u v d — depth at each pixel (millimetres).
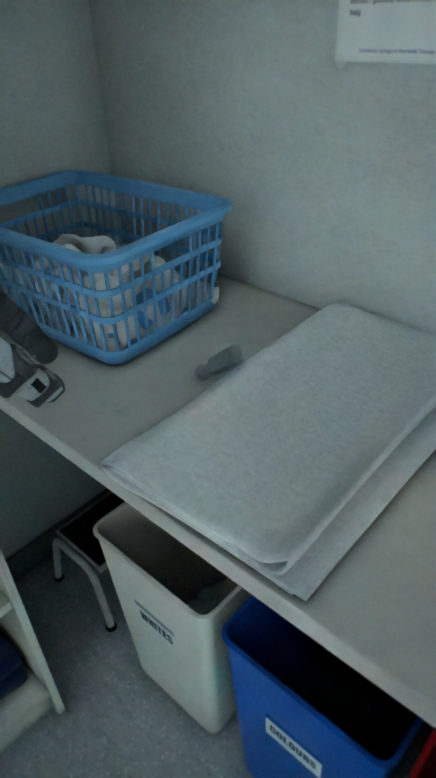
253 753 1165
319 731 871
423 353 972
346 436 798
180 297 1057
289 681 1265
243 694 1024
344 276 1091
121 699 1402
